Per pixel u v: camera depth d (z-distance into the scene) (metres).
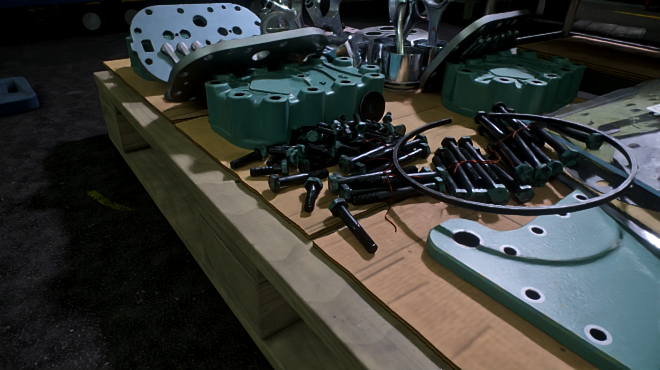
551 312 0.276
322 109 0.527
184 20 0.735
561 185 0.455
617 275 0.308
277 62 0.643
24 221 0.621
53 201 0.671
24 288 0.502
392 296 0.305
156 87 0.718
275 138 0.500
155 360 0.422
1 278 0.515
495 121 0.546
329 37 0.747
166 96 0.659
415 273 0.327
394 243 0.359
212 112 0.542
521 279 0.303
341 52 0.693
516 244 0.339
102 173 0.755
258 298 0.391
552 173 0.441
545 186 0.452
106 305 0.484
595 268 0.315
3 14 2.340
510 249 0.336
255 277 0.384
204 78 0.588
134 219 0.634
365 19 2.386
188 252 0.571
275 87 0.533
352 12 2.619
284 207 0.403
